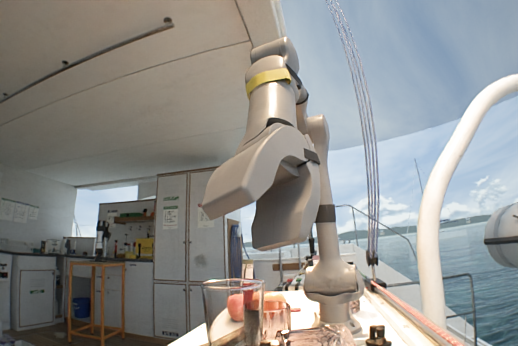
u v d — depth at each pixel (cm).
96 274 275.5
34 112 176.3
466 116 97.6
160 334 233.7
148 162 306.0
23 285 227.9
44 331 222.9
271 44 39.2
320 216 52.2
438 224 88.4
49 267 267.4
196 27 119.5
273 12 108.5
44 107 171.8
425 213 91.2
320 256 51.3
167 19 112.4
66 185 386.5
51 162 286.9
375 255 94.4
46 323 242.0
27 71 131.3
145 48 129.8
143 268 261.9
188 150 275.7
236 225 268.1
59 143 236.1
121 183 378.6
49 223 343.6
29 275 238.5
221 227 253.6
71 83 149.9
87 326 234.7
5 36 102.0
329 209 52.0
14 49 112.2
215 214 22.2
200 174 278.8
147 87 164.0
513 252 101.0
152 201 346.4
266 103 30.2
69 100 167.8
